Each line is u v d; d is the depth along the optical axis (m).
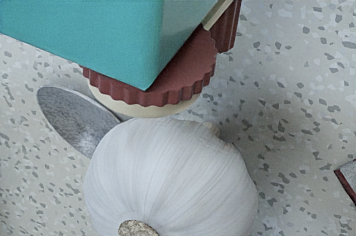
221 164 0.290
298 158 0.323
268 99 0.313
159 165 0.286
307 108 0.308
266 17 0.293
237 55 0.307
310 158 0.321
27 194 0.406
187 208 0.285
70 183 0.388
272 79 0.307
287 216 0.343
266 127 0.321
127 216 0.295
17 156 0.393
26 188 0.404
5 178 0.406
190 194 0.285
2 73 0.365
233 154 0.294
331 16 0.282
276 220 0.347
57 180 0.391
